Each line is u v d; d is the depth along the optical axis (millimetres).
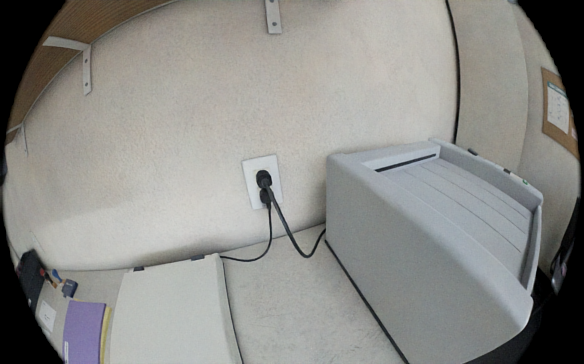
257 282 325
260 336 221
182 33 191
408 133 449
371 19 269
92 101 164
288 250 399
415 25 295
